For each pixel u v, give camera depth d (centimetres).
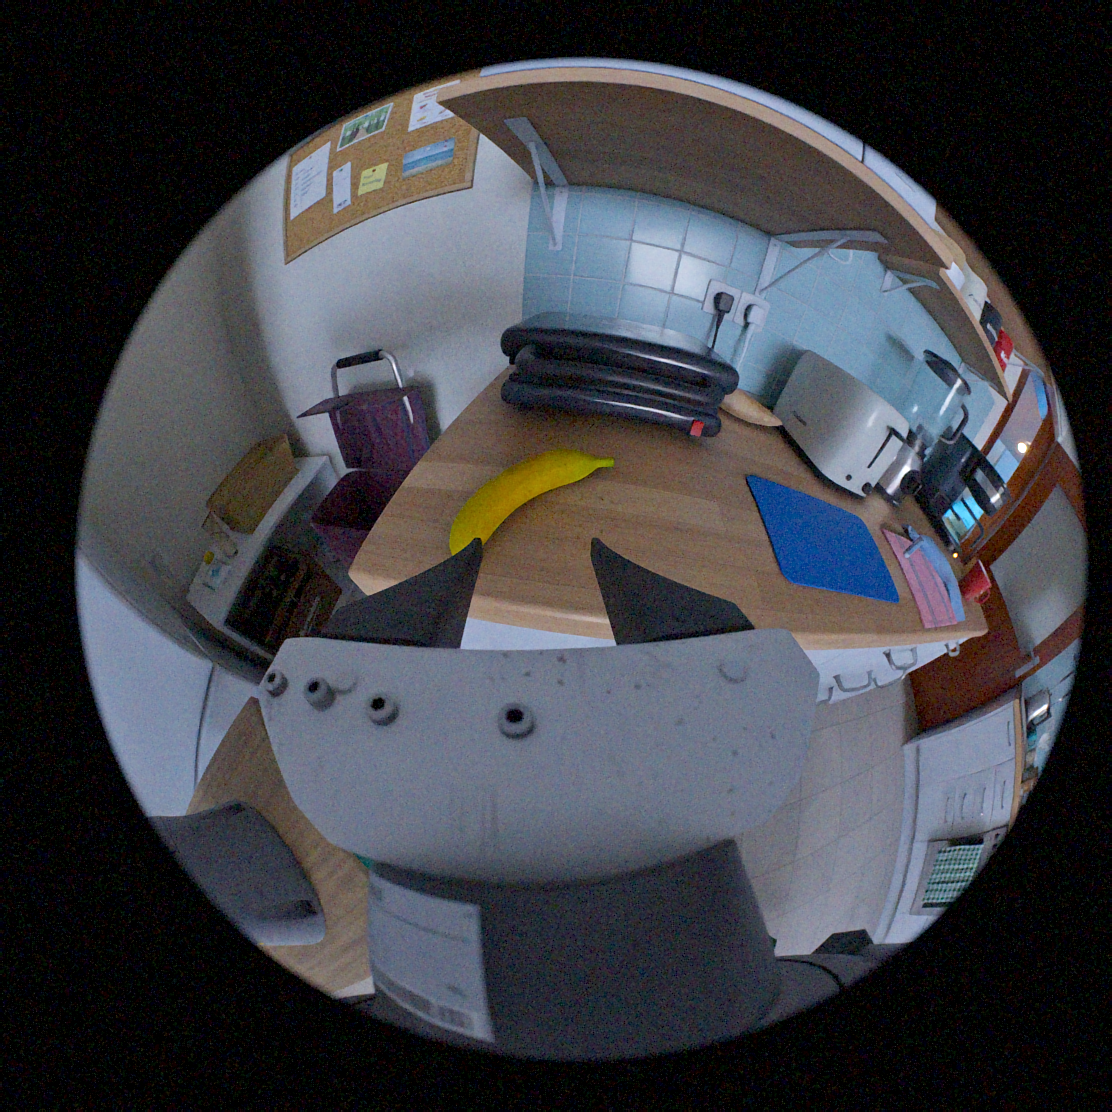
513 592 19.8
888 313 22.0
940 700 70.1
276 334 33.9
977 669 45.9
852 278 20.8
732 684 5.0
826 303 29.3
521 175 17.8
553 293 41.6
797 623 20.6
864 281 19.5
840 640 20.7
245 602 61.5
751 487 30.9
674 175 12.5
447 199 20.1
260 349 35.1
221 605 36.8
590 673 5.2
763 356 45.5
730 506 28.4
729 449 36.4
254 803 10.3
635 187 19.1
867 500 38.6
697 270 33.6
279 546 77.6
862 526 31.8
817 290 27.8
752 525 27.1
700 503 27.8
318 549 111.8
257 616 68.1
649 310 43.0
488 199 22.1
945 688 69.1
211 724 17.3
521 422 33.4
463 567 10.1
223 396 34.4
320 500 92.4
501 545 22.0
